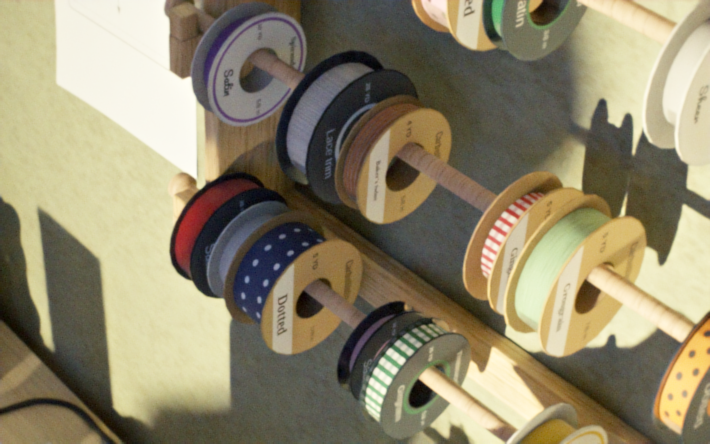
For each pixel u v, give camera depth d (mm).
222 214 956
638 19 626
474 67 855
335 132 807
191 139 1146
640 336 836
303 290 966
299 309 955
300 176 849
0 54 1378
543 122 828
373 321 885
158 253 1274
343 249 937
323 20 952
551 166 838
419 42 885
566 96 805
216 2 906
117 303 1386
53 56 1286
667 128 623
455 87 876
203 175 1156
